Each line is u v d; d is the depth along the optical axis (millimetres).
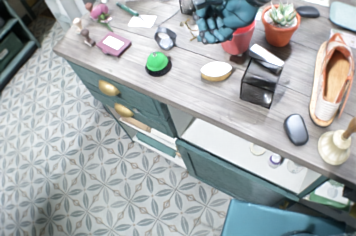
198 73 694
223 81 670
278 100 622
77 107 1861
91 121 1783
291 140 556
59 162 1666
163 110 800
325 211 882
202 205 1413
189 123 1034
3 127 1897
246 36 630
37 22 2526
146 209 1445
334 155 514
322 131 566
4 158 1751
